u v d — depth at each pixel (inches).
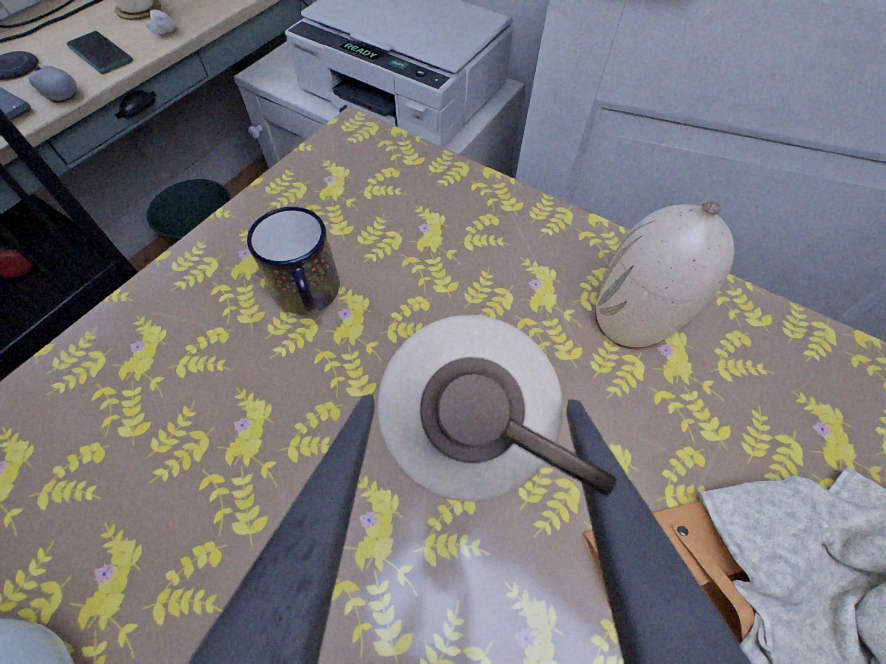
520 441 4.66
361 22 38.14
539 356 6.57
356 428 5.84
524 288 25.28
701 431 21.24
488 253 26.52
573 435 5.89
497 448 5.28
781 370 22.81
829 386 22.39
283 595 4.09
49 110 34.90
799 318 24.34
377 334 23.79
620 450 20.79
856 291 38.05
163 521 19.24
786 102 28.17
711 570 16.87
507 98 42.68
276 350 23.31
